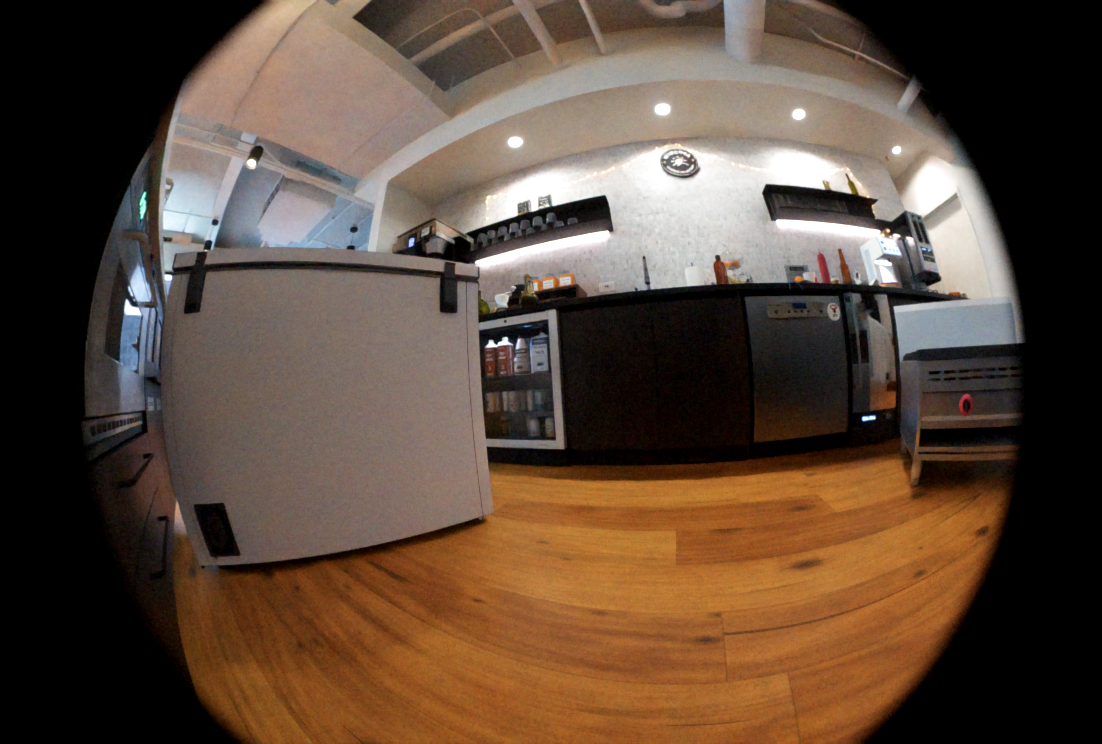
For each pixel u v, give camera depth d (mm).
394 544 723
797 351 1089
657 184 1886
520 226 2153
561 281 1992
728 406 1237
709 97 1221
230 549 344
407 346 762
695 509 863
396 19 774
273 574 410
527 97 1541
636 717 200
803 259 1500
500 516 970
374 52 842
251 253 425
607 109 1541
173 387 274
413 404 769
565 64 1412
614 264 2052
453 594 524
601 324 1455
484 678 293
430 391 807
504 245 2203
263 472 459
